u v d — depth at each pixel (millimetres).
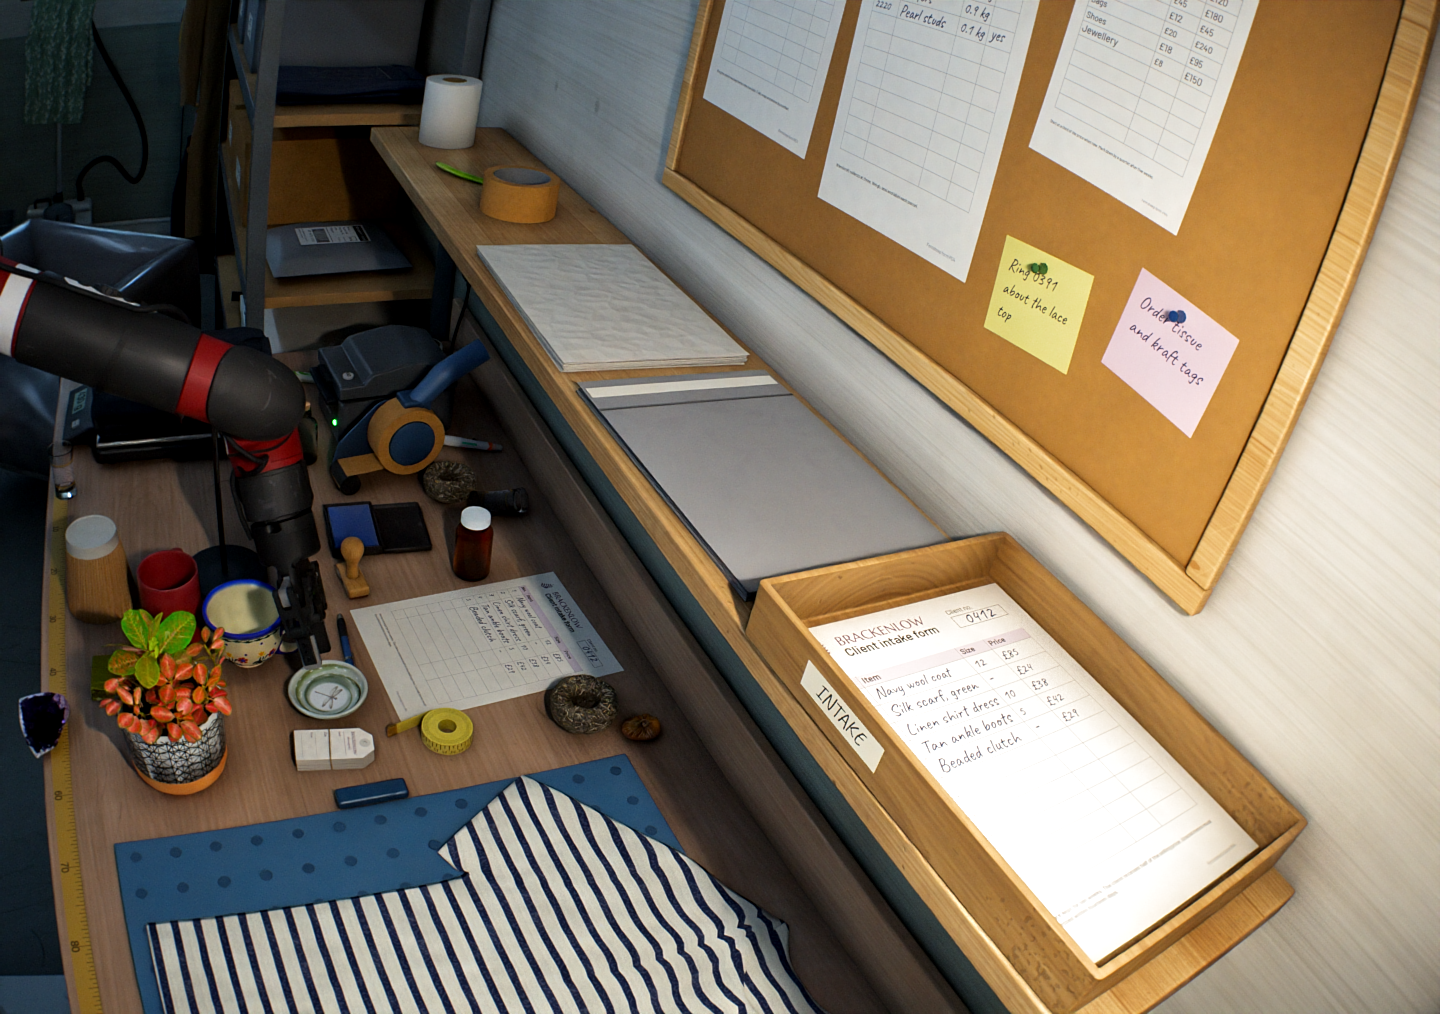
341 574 1303
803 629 623
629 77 1250
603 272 1137
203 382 879
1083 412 691
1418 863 472
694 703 1221
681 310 1087
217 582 1243
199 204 2836
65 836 861
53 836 856
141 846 883
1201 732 617
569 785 1110
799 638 624
